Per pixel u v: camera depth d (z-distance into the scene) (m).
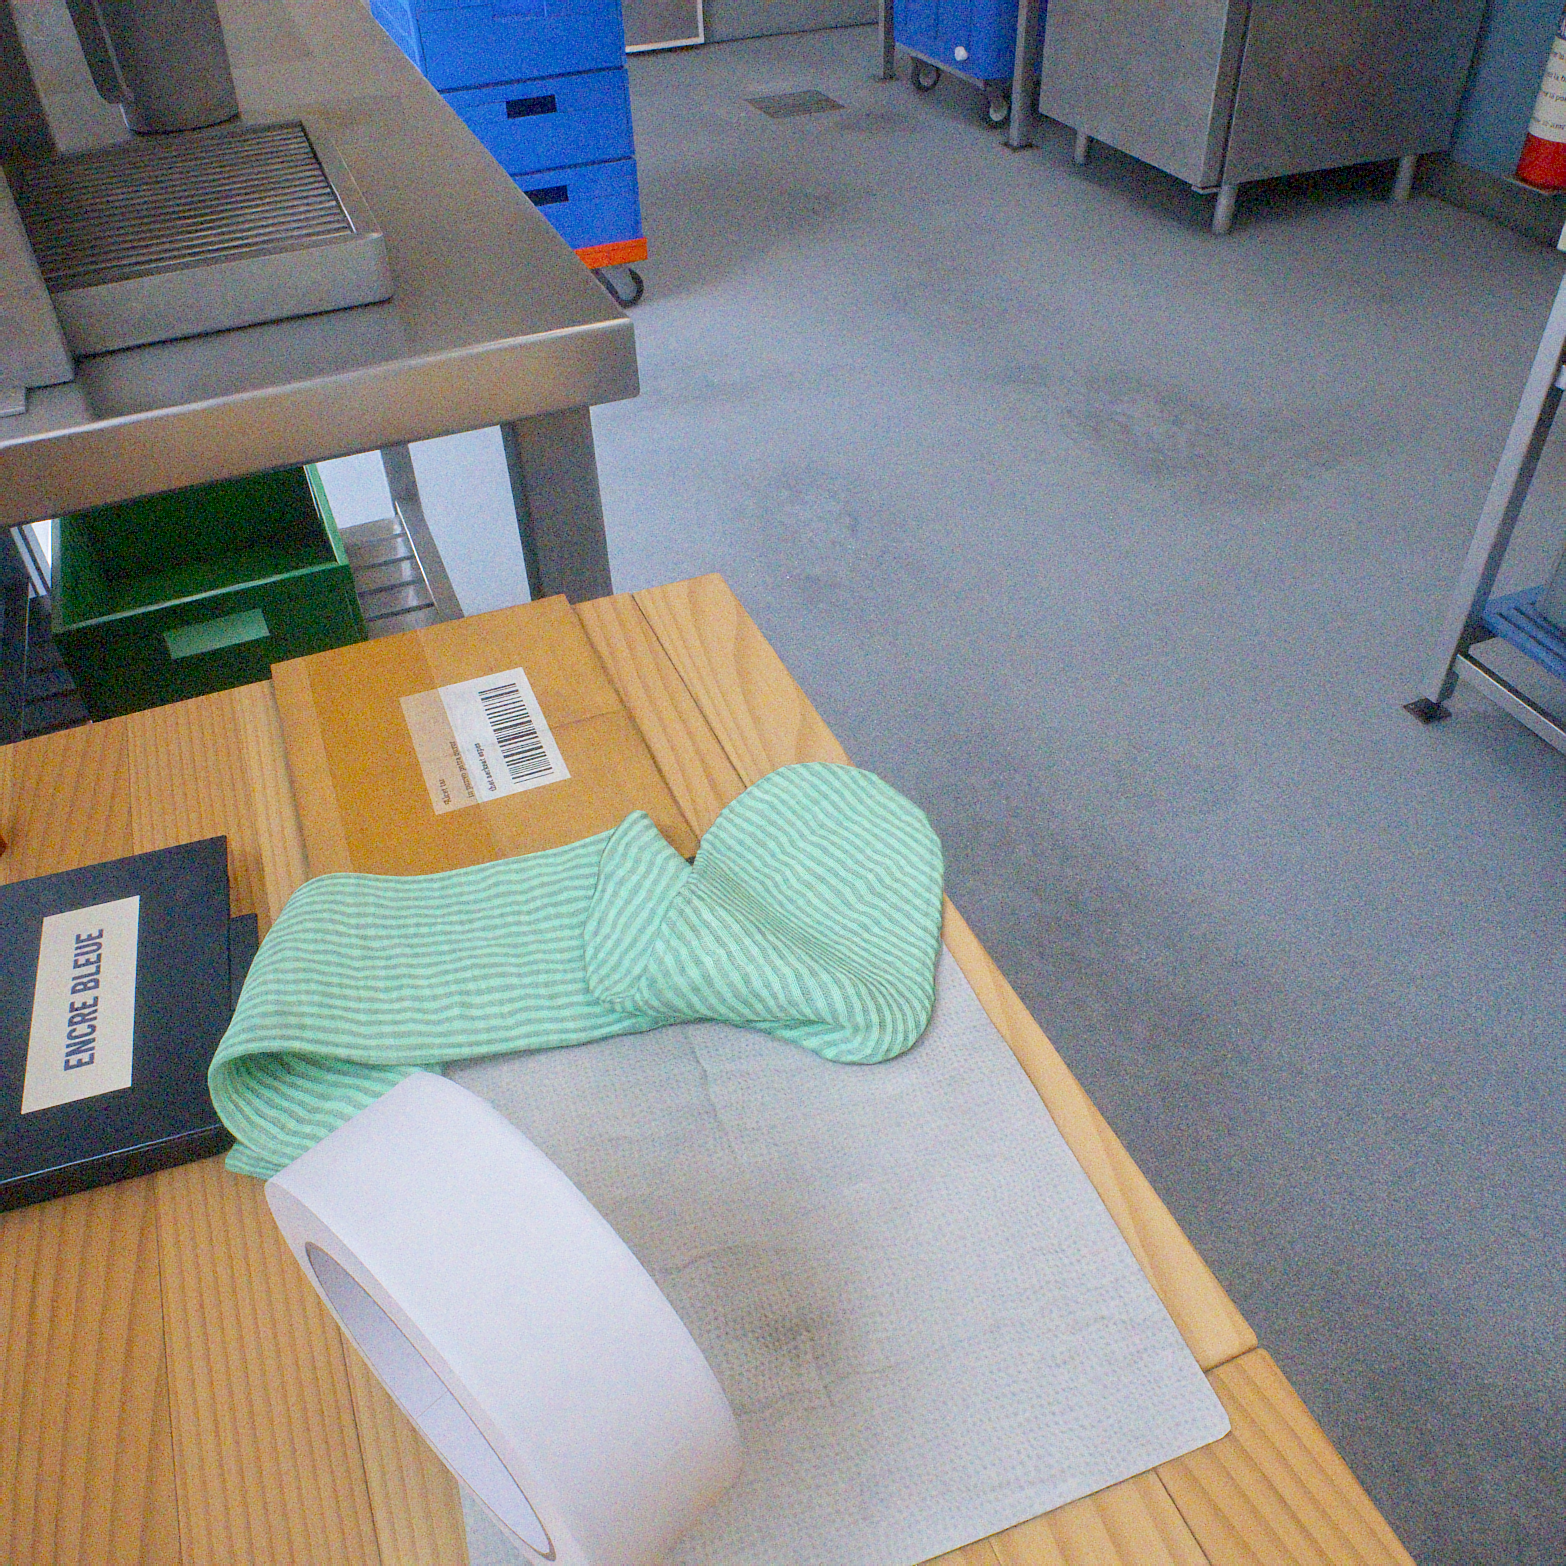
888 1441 0.311
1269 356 2.637
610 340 0.623
